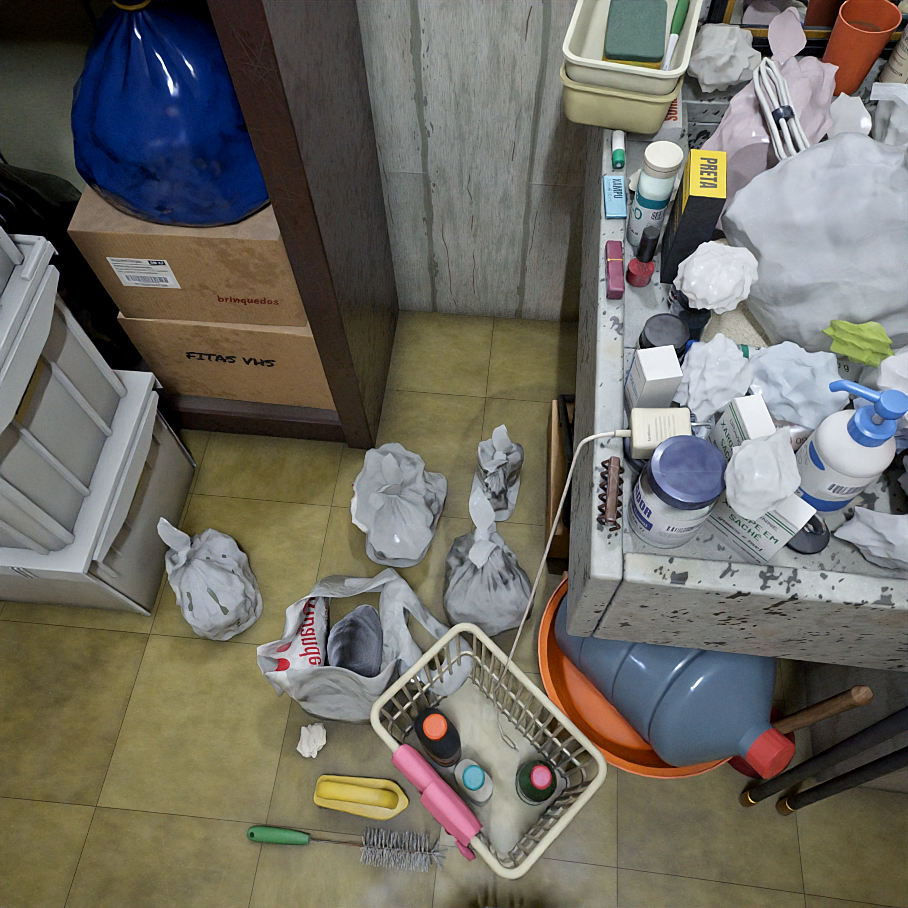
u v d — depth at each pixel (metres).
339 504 1.588
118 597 1.364
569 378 1.724
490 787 1.191
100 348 1.523
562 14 1.154
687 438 0.614
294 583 1.510
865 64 0.904
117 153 1.064
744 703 1.173
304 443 1.658
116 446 1.282
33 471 1.093
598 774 1.054
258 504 1.592
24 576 1.221
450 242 1.605
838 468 0.616
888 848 1.280
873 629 0.682
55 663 1.448
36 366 1.078
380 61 1.254
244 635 1.464
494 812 1.308
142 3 0.983
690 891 1.255
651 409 0.685
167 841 1.304
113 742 1.379
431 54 1.234
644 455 0.684
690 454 0.607
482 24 1.181
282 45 0.853
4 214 1.325
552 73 1.240
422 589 1.499
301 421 1.592
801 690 1.397
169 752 1.369
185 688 1.420
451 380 1.727
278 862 1.285
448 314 1.815
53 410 1.128
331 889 1.265
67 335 1.148
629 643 1.304
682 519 0.647
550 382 1.720
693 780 1.331
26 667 1.446
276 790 1.336
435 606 1.482
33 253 1.034
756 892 1.253
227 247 1.209
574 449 0.904
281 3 0.840
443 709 1.388
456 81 1.271
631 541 0.681
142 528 1.409
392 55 1.243
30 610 1.497
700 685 1.270
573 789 1.229
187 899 1.264
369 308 1.458
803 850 1.280
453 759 1.266
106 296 1.503
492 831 1.295
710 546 0.677
